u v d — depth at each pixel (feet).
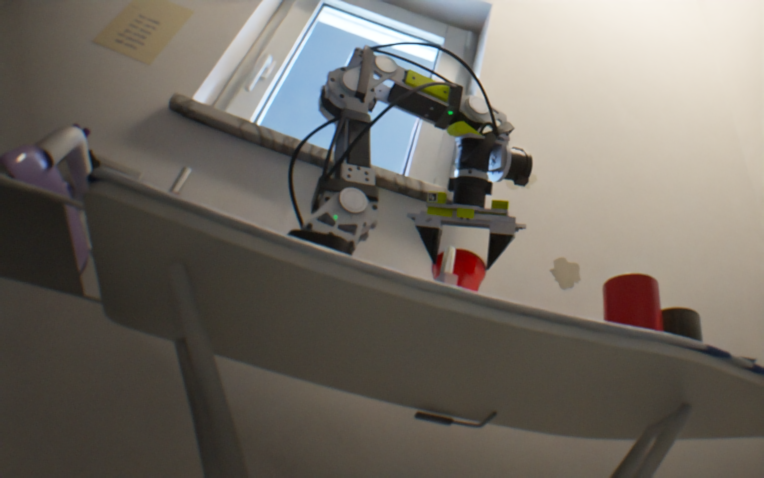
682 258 4.500
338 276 2.016
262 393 2.594
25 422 2.154
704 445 3.260
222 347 2.430
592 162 4.988
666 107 6.044
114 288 2.196
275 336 2.319
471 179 3.304
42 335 2.375
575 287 3.919
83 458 2.137
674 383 2.447
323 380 2.551
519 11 6.347
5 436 2.109
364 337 2.262
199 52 4.131
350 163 2.808
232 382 2.573
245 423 2.457
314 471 2.420
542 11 6.528
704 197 5.178
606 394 2.513
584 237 4.309
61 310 2.476
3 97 3.133
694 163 5.506
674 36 7.282
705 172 5.463
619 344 2.245
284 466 2.386
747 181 5.597
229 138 3.699
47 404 2.214
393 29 6.009
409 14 6.145
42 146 2.098
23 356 2.296
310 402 2.660
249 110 4.368
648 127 5.668
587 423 2.731
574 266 4.060
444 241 3.811
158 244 1.978
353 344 2.306
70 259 2.107
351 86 3.155
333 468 2.462
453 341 2.240
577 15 6.755
